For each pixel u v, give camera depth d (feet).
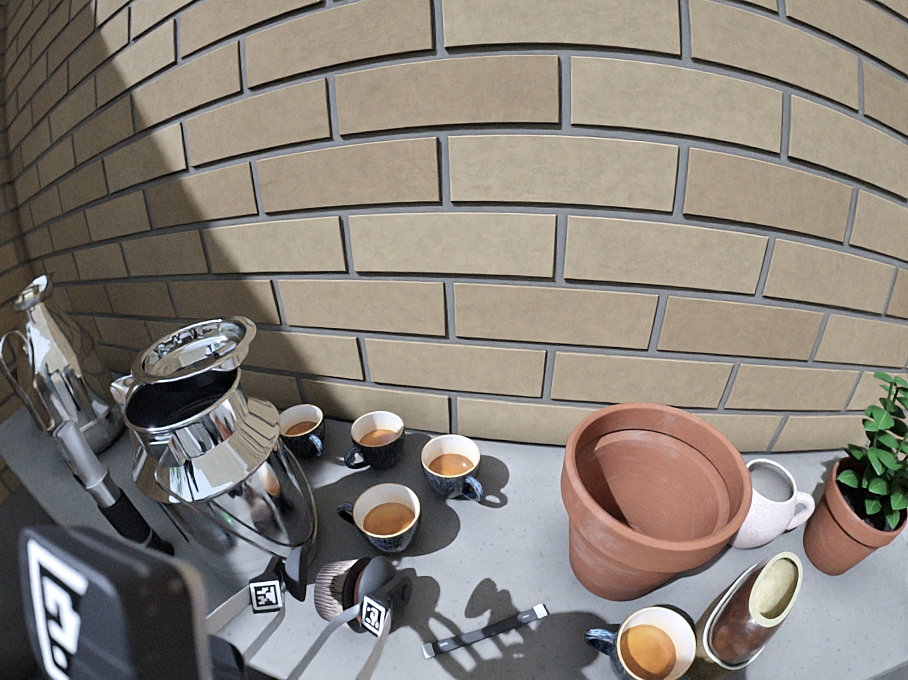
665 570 0.633
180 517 0.721
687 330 1.157
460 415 1.547
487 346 1.378
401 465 1.460
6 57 1.088
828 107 0.666
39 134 1.366
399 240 1.254
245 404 0.862
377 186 1.179
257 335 1.611
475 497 1.182
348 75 1.016
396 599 0.634
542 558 1.052
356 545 1.124
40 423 1.099
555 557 1.049
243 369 1.762
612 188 1.017
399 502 1.181
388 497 1.179
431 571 1.037
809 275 0.936
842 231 0.823
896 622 0.391
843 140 0.685
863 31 0.449
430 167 1.113
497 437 1.561
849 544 0.619
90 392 1.331
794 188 0.834
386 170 1.146
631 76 0.848
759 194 0.885
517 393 1.436
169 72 1.093
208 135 1.202
